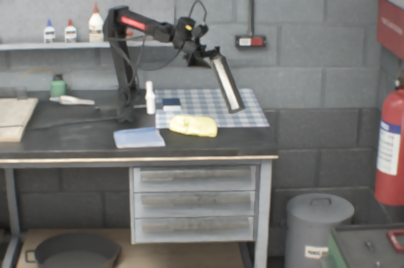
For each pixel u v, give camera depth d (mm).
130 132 2693
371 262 2053
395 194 2724
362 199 3521
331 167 3450
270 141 2635
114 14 2688
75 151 2533
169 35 2559
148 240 2723
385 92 3237
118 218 3470
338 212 3181
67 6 3086
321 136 3392
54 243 3195
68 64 3197
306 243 3174
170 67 3235
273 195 3483
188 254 3235
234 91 2401
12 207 3351
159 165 2615
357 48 3254
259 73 3267
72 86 3232
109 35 2725
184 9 3146
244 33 3199
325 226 3123
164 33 2570
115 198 3433
